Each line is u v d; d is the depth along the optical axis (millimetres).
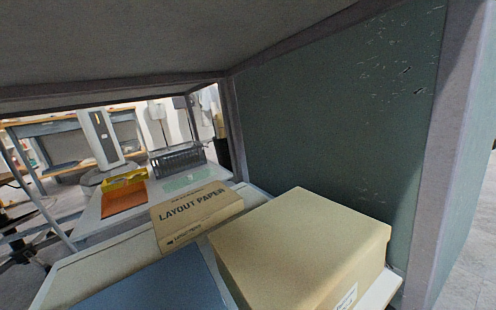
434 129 297
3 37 266
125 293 338
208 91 3056
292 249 372
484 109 424
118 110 2327
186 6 265
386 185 444
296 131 650
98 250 555
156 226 548
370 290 391
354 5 349
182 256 401
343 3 344
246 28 386
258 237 419
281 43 525
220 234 449
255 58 643
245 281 323
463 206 530
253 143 932
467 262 675
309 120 587
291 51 529
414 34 331
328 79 494
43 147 2384
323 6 342
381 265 411
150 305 309
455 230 529
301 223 440
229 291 431
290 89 619
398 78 368
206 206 612
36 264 909
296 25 419
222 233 451
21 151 1953
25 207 1891
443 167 300
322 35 419
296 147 673
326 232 400
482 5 228
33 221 1558
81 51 362
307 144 623
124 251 538
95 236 1206
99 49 367
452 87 268
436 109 288
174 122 3241
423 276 372
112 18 264
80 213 1022
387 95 391
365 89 424
